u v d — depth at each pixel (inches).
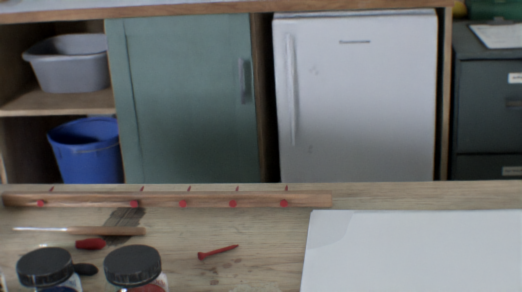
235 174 92.99
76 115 120.27
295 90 86.64
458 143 91.00
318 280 33.15
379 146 88.25
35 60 96.15
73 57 95.40
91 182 103.07
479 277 32.42
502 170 91.75
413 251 34.86
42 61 96.87
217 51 87.06
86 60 96.22
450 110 92.61
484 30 94.68
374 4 81.19
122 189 43.44
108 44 87.76
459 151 91.40
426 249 34.94
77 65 96.71
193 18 85.50
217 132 91.04
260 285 33.41
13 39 100.01
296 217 39.11
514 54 85.83
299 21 83.51
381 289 32.12
